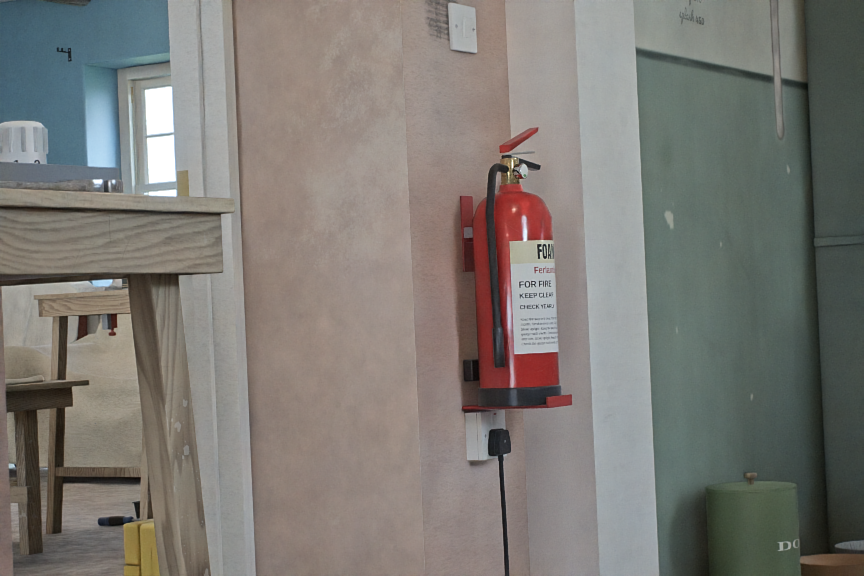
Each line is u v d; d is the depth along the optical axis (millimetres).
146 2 11257
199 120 3610
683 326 4345
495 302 3437
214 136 3606
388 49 3437
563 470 3677
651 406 3853
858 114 4962
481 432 3526
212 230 1951
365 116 3465
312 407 3535
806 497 4914
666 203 4299
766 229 4771
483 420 3533
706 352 4442
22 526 5899
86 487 8341
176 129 3655
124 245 1838
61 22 11616
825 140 5010
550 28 3681
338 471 3505
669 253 4300
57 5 11632
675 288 4319
